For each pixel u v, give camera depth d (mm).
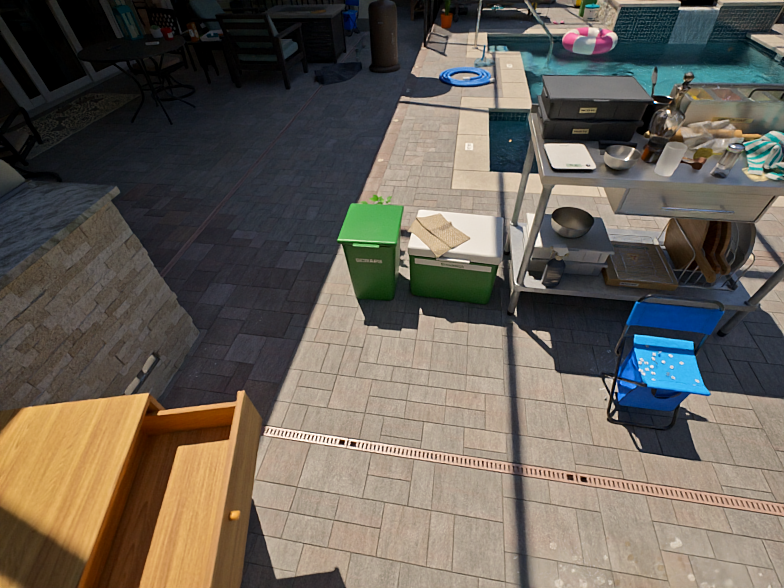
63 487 808
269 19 4468
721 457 1613
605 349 2011
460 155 3565
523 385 1882
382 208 2148
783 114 1575
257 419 1050
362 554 1423
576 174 1501
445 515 1500
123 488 923
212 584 704
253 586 1365
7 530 756
